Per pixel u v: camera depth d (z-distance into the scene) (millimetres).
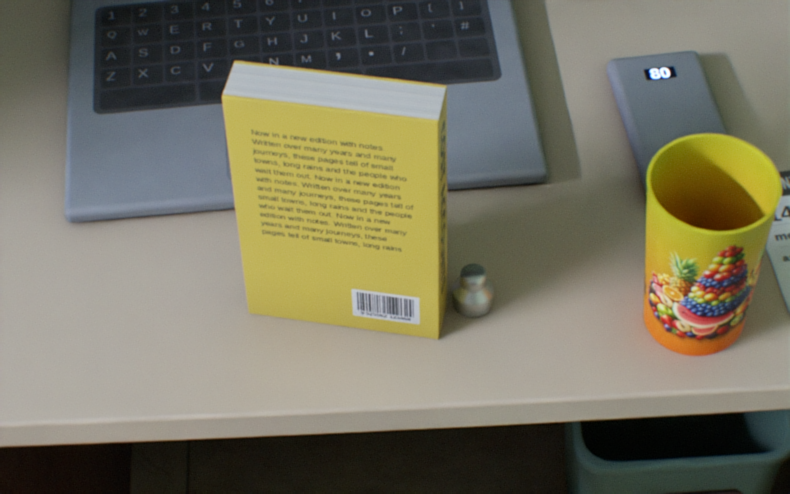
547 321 1210
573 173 1292
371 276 1167
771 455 1729
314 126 1075
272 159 1102
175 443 2067
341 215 1129
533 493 2017
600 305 1218
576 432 1751
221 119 1309
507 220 1266
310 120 1072
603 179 1288
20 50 1383
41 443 1182
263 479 2035
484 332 1205
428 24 1367
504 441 2062
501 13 1373
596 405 1176
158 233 1264
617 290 1225
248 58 1348
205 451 2060
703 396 1175
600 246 1250
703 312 1151
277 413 1169
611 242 1252
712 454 2034
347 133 1074
